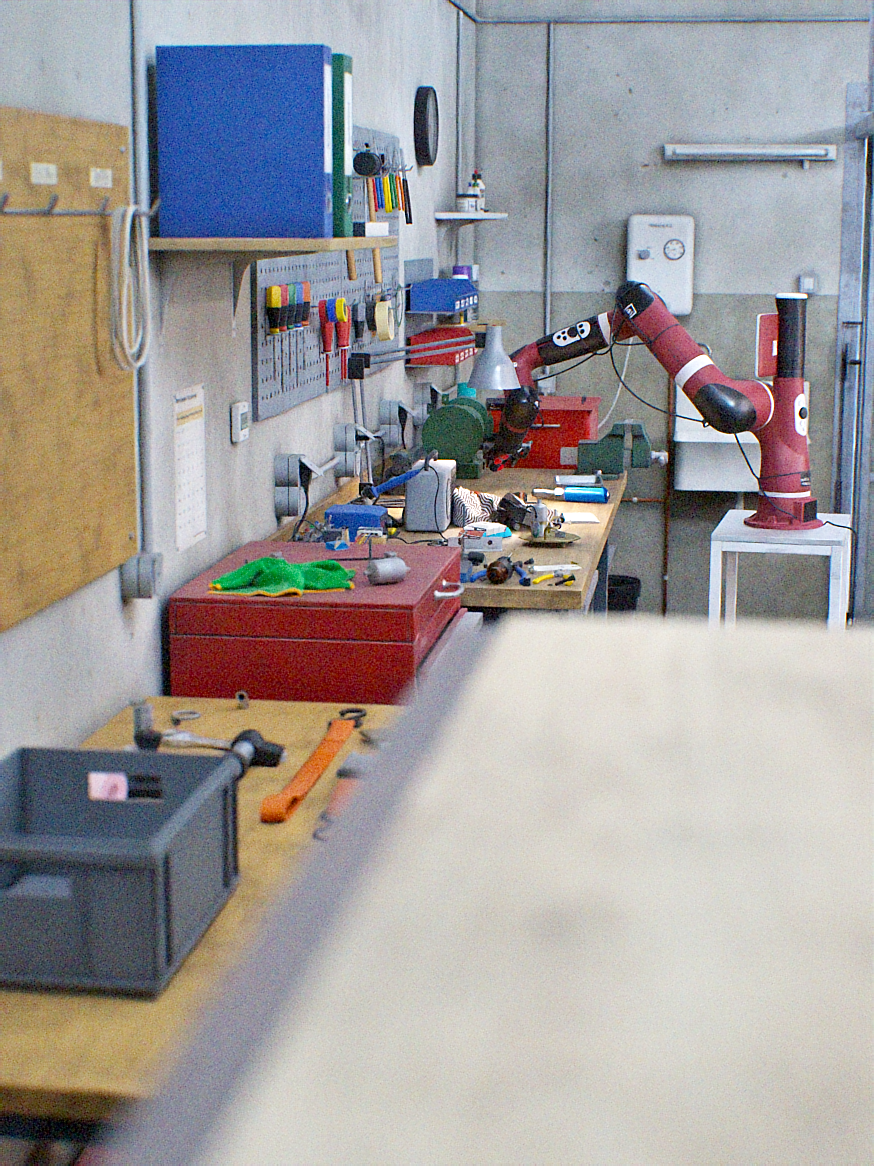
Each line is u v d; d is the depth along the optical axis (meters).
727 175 7.496
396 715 0.918
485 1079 0.509
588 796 0.762
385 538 4.458
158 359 3.375
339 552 3.875
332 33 4.780
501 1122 0.485
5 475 2.621
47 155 2.743
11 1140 2.754
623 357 7.680
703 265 7.571
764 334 5.020
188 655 3.434
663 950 0.600
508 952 0.598
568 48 7.494
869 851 0.696
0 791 2.296
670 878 0.667
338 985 0.572
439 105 6.625
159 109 3.252
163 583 3.245
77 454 2.917
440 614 3.686
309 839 2.556
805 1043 0.532
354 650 3.389
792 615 7.770
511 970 0.584
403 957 0.594
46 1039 1.924
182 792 2.344
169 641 3.499
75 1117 1.820
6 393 2.615
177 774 2.341
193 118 3.248
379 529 4.437
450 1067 0.516
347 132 3.430
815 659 1.003
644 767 0.803
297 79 3.215
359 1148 0.471
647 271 7.418
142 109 3.175
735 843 0.705
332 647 3.394
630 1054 0.525
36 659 2.805
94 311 2.975
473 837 0.710
